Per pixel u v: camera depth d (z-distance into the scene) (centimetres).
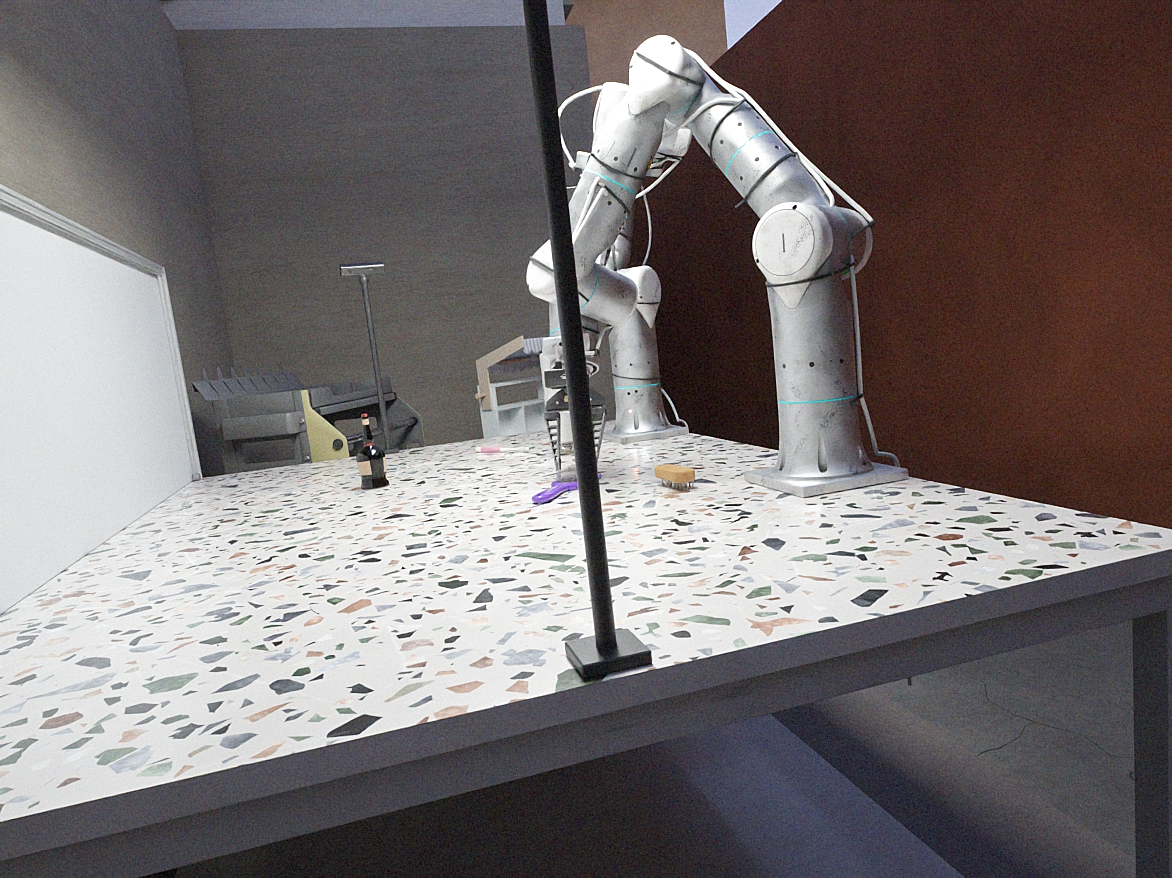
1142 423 289.8
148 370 194.0
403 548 115.0
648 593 83.1
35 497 118.9
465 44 396.2
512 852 136.1
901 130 394.2
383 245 396.8
